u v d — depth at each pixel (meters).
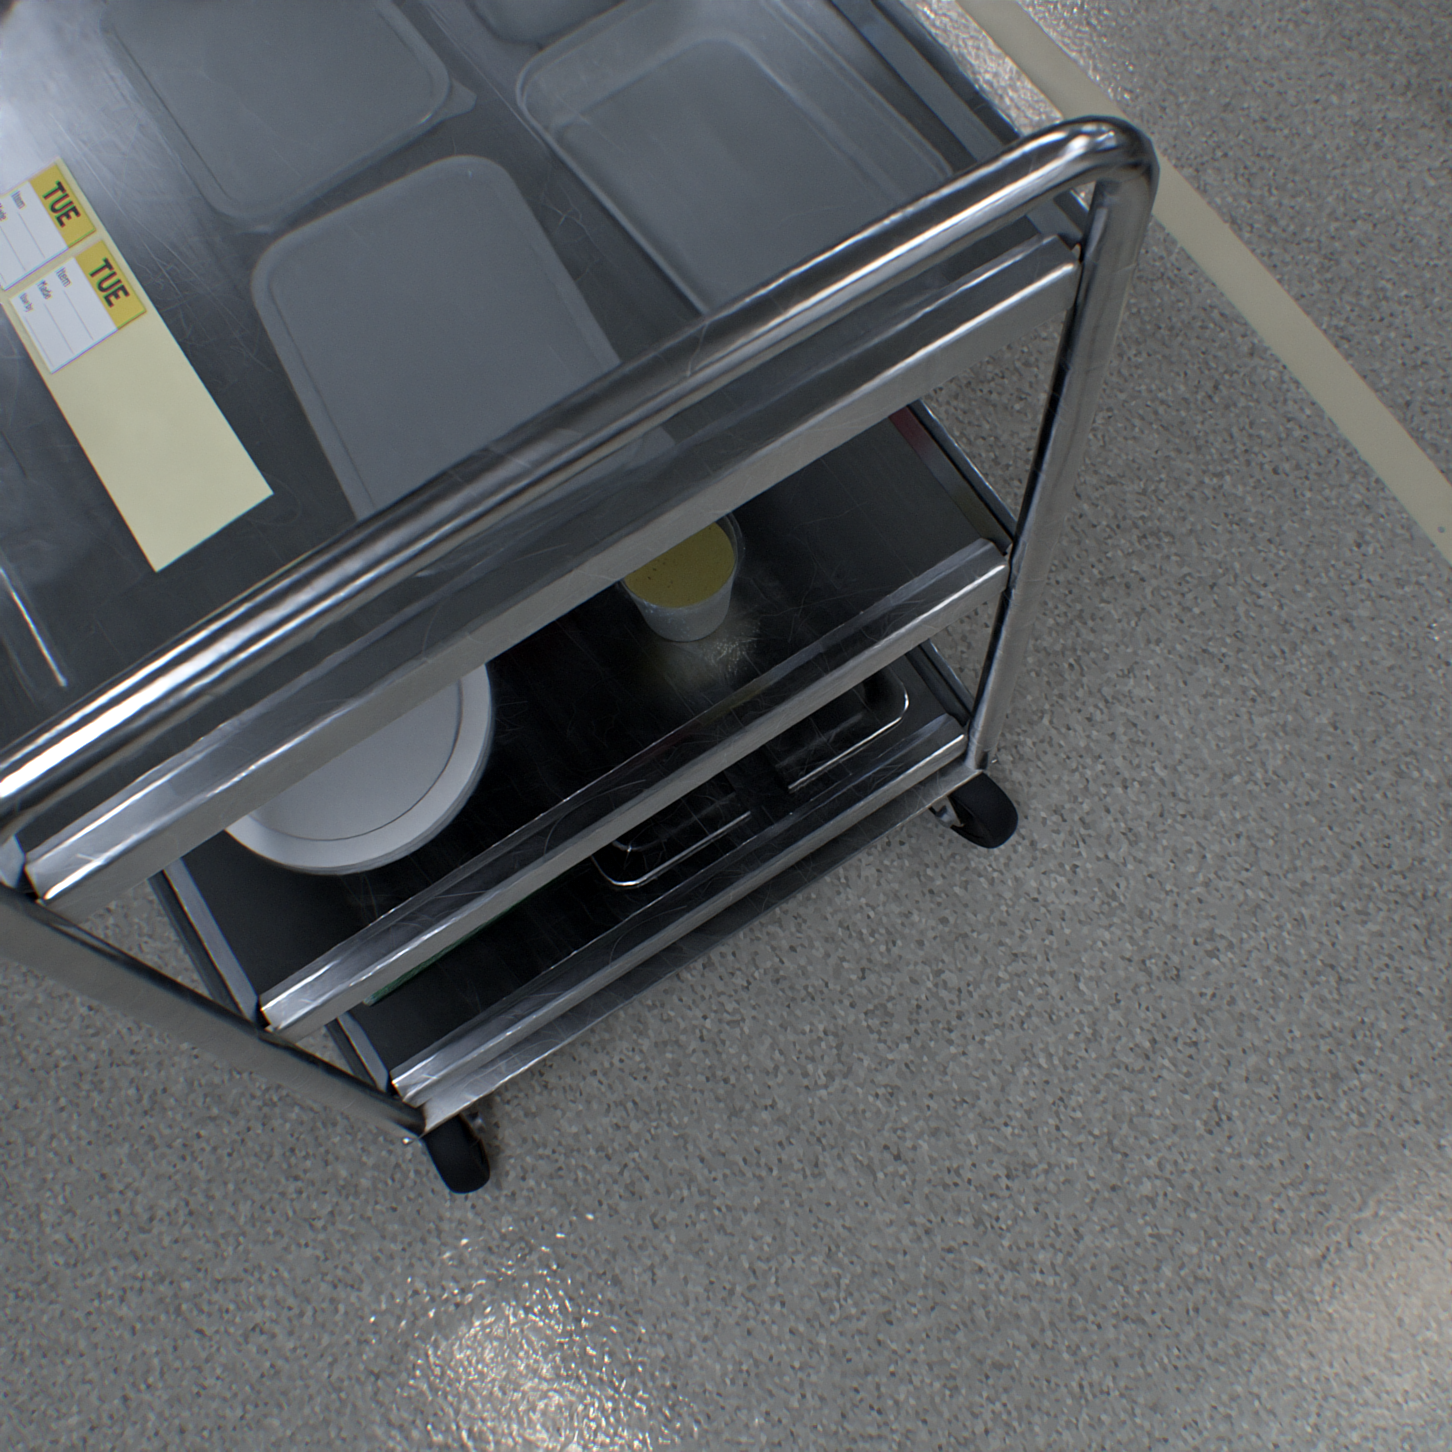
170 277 0.756
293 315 0.747
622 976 1.350
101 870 0.661
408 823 0.996
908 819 1.386
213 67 0.794
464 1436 1.367
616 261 0.752
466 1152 1.354
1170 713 1.554
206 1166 1.439
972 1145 1.439
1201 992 1.476
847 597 1.046
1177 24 1.799
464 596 0.691
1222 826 1.521
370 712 0.691
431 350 0.740
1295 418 1.645
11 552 0.714
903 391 0.738
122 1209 1.427
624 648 1.038
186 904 0.983
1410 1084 1.446
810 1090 1.456
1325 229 1.714
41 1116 1.453
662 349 0.598
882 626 1.027
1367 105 1.764
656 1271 1.410
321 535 0.713
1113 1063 1.458
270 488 0.721
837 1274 1.407
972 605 1.058
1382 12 1.806
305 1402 1.376
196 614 0.703
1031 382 1.660
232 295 0.751
